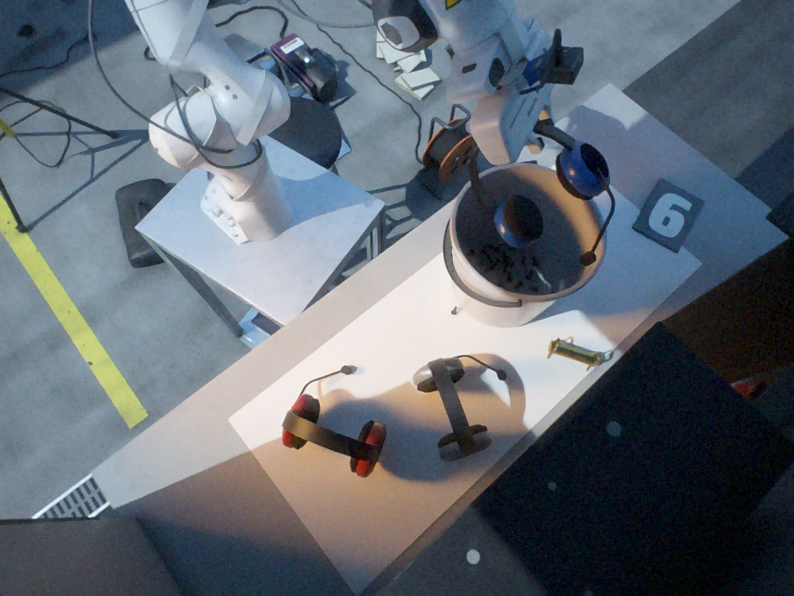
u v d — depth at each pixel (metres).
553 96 2.636
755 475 0.411
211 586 0.899
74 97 2.555
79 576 0.663
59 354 2.063
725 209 1.221
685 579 0.381
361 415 1.016
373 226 1.274
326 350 1.064
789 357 0.591
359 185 2.402
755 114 2.625
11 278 2.181
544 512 0.396
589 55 2.750
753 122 2.605
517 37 0.617
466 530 0.390
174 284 2.190
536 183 0.989
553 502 0.399
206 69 0.835
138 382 2.029
